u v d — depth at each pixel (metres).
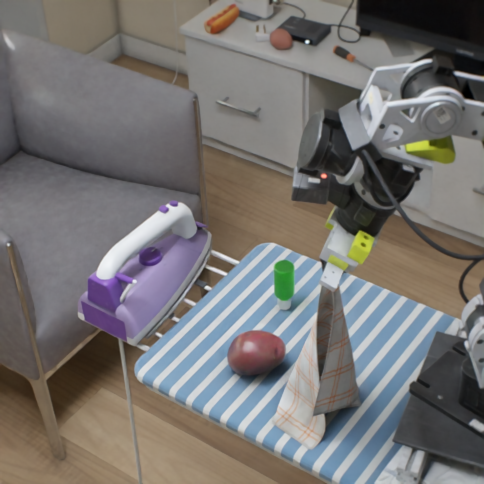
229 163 3.492
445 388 1.424
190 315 1.635
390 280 3.004
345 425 1.448
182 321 1.626
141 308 1.589
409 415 1.406
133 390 2.748
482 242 3.079
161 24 3.875
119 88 2.539
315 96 3.180
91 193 2.582
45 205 2.539
